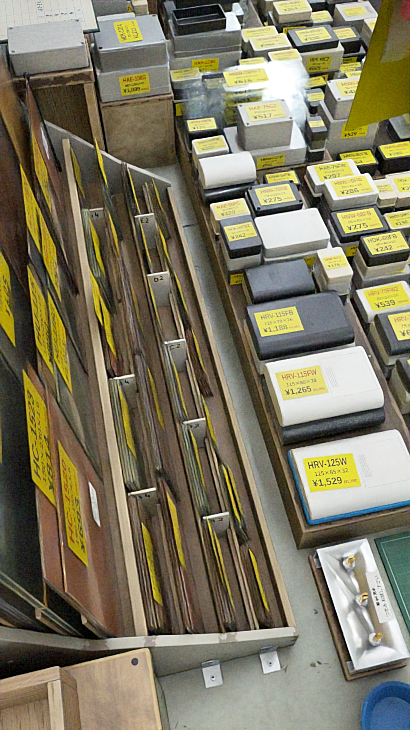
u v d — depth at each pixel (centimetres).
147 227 90.3
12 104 74.2
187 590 56.7
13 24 87.9
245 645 60.0
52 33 81.8
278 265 81.7
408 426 76.6
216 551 61.2
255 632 59.3
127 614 56.9
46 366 49.8
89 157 91.9
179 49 101.4
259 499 70.5
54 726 36.5
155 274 82.3
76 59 81.5
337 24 126.6
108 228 84.8
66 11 89.8
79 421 57.6
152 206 94.7
